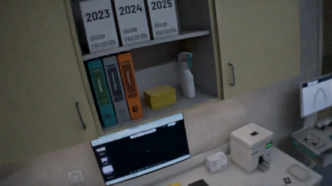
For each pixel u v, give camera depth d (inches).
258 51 39.35
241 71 39.16
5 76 26.06
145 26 33.24
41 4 25.33
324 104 58.07
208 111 55.95
